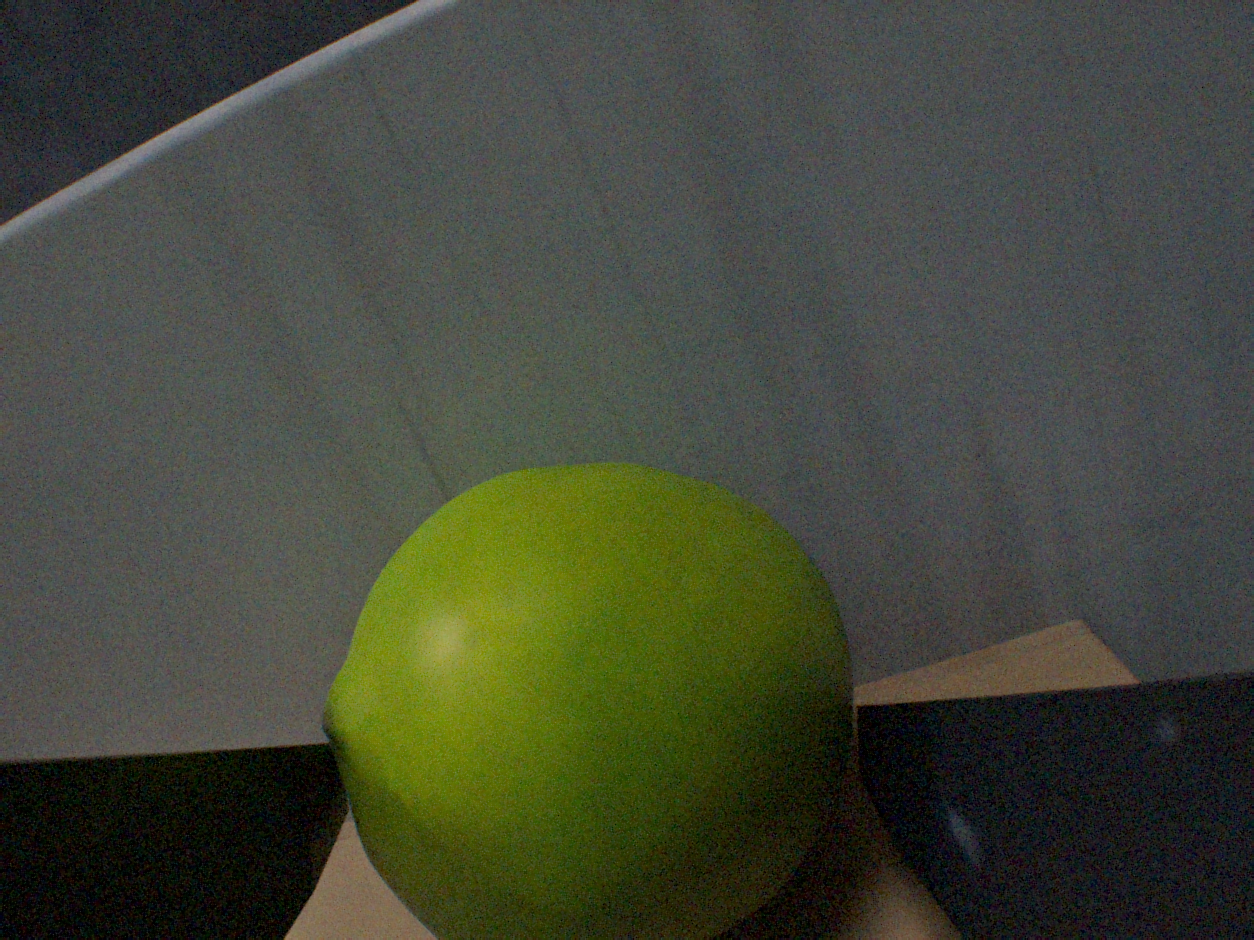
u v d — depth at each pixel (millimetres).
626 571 86
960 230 123
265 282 125
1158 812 56
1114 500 139
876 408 133
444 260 124
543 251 124
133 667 150
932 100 116
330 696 96
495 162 119
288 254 124
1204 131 117
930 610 146
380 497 138
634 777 79
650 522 92
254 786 84
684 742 81
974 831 80
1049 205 122
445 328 128
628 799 79
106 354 129
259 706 153
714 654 84
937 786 87
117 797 64
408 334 128
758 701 85
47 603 145
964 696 138
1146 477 137
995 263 125
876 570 143
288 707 153
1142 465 137
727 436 134
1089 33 113
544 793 78
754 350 129
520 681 80
